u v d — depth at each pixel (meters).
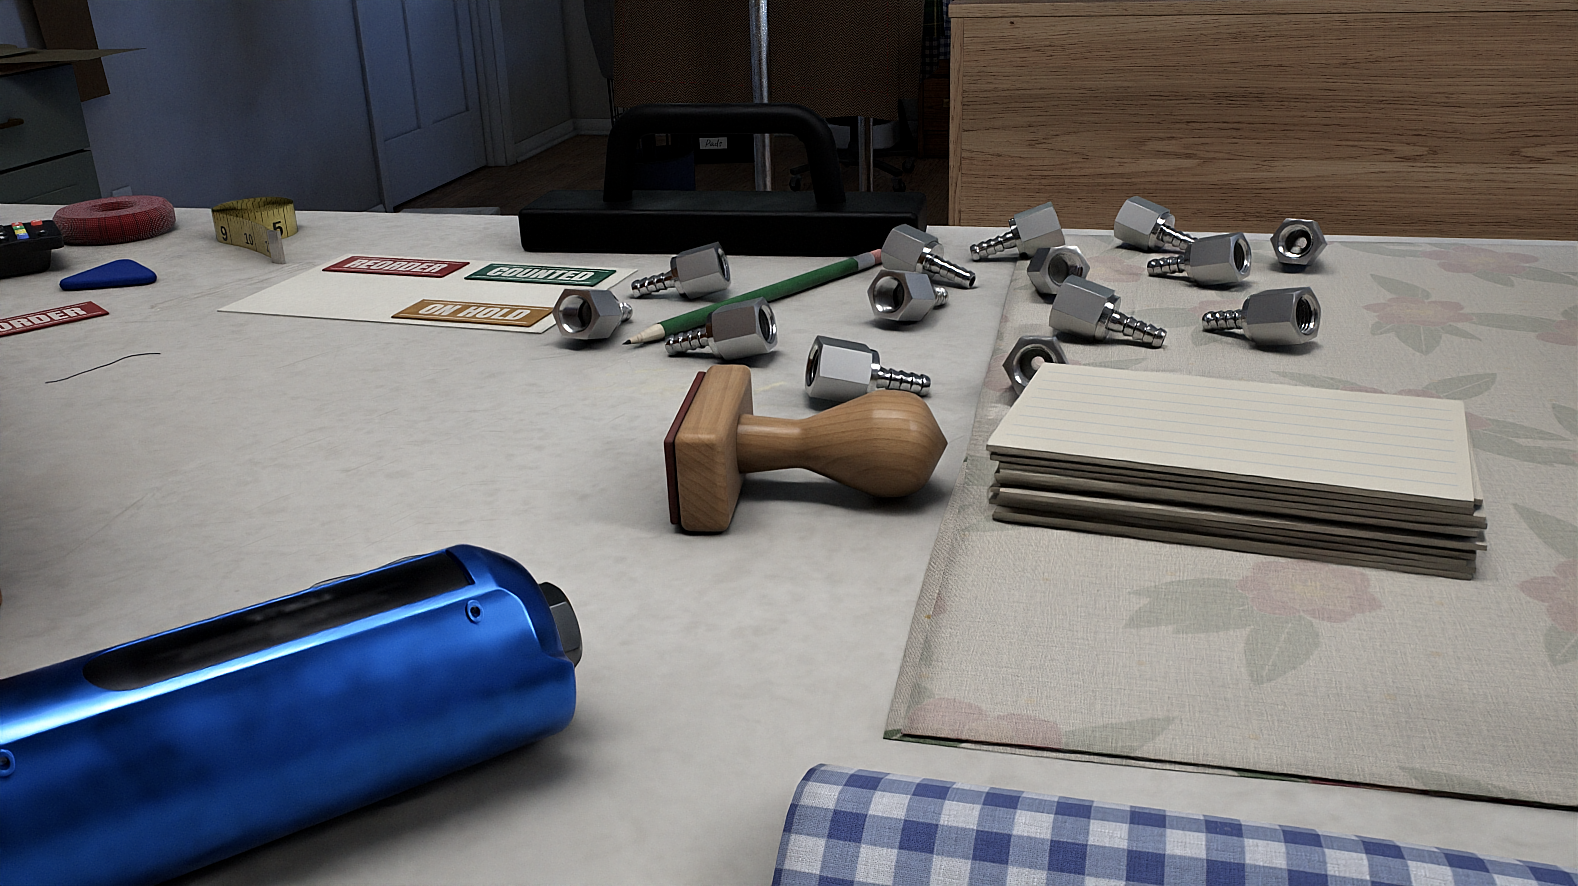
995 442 0.385
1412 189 1.829
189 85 3.770
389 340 0.570
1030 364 0.483
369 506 0.418
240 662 0.251
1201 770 0.282
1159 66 1.846
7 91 2.569
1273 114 1.835
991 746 0.292
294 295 0.635
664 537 0.391
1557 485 0.399
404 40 5.034
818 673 0.322
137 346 0.574
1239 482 0.364
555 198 0.710
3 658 0.341
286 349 0.564
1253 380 0.488
